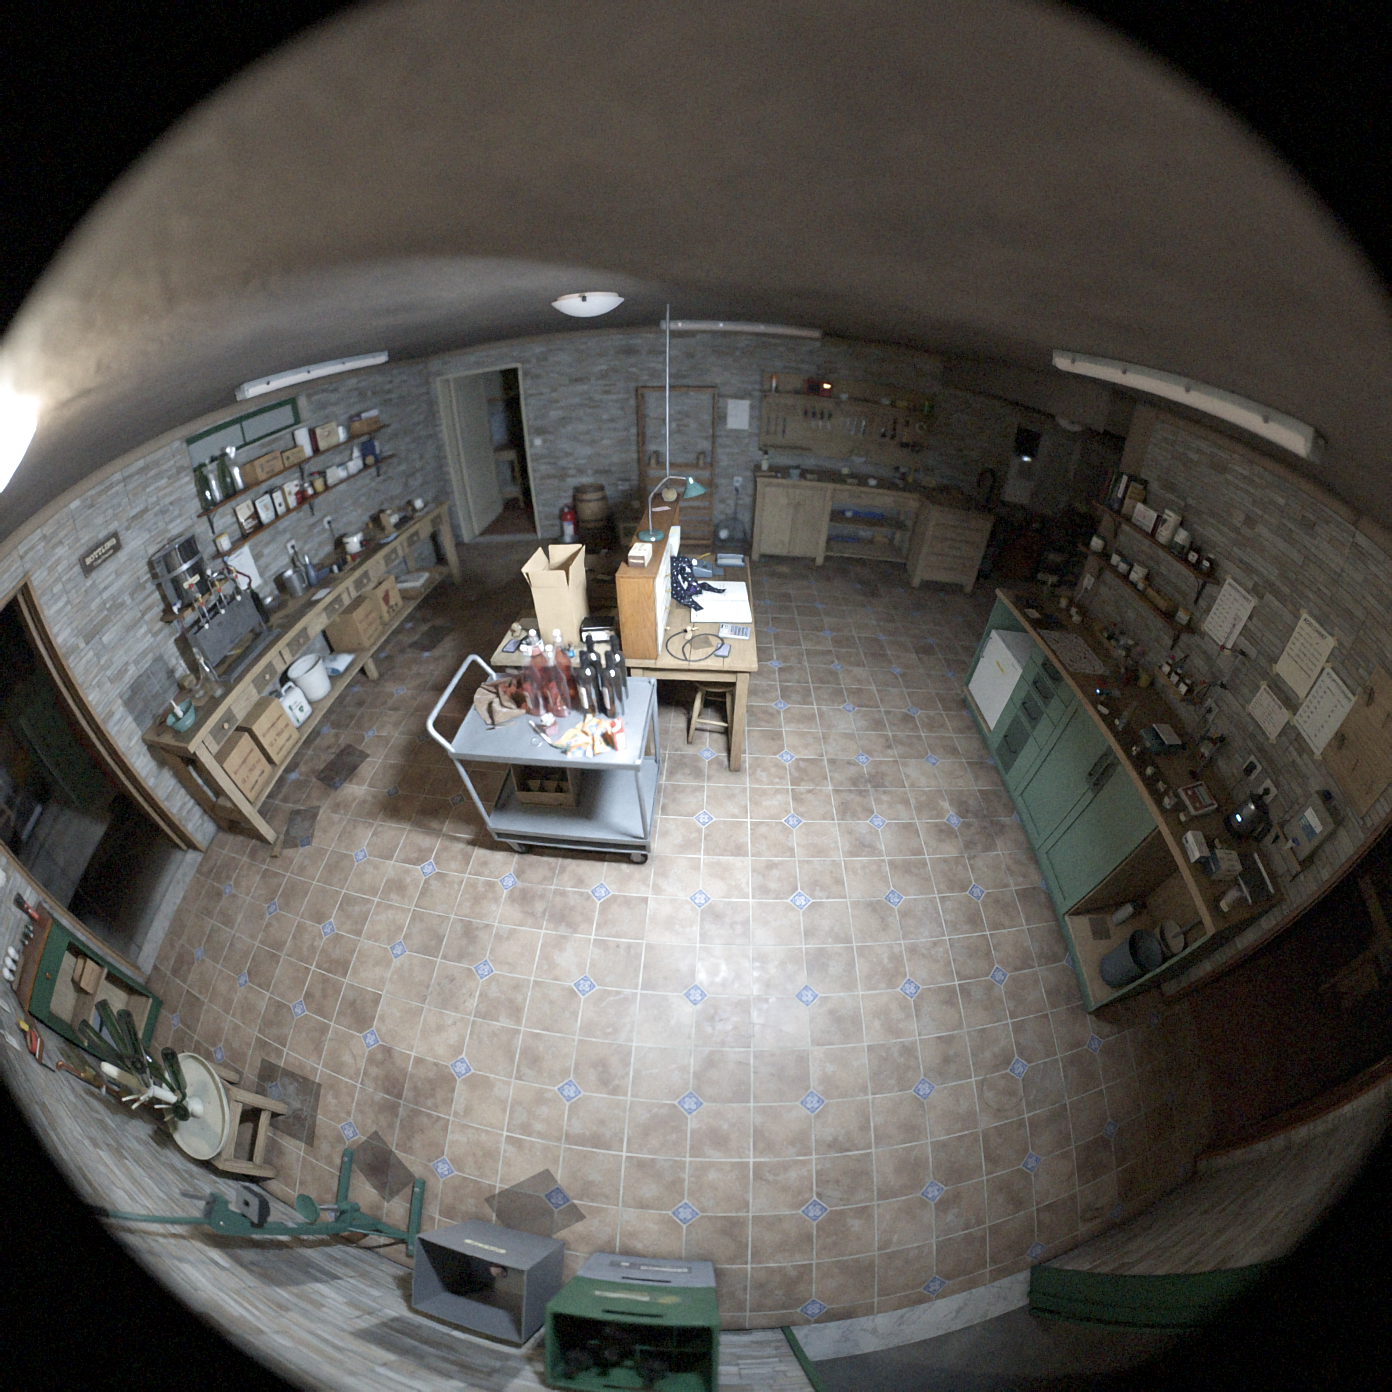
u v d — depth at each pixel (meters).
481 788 2.464
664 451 4.476
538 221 0.523
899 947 1.868
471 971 1.709
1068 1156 1.019
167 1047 0.921
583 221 0.560
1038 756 2.164
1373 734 0.556
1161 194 0.110
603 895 2.046
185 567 1.480
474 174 0.285
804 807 2.458
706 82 0.158
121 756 1.256
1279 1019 1.046
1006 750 2.479
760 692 3.151
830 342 3.650
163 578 1.397
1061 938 1.816
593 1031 1.580
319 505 2.794
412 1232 0.783
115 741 1.216
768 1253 0.922
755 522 4.426
